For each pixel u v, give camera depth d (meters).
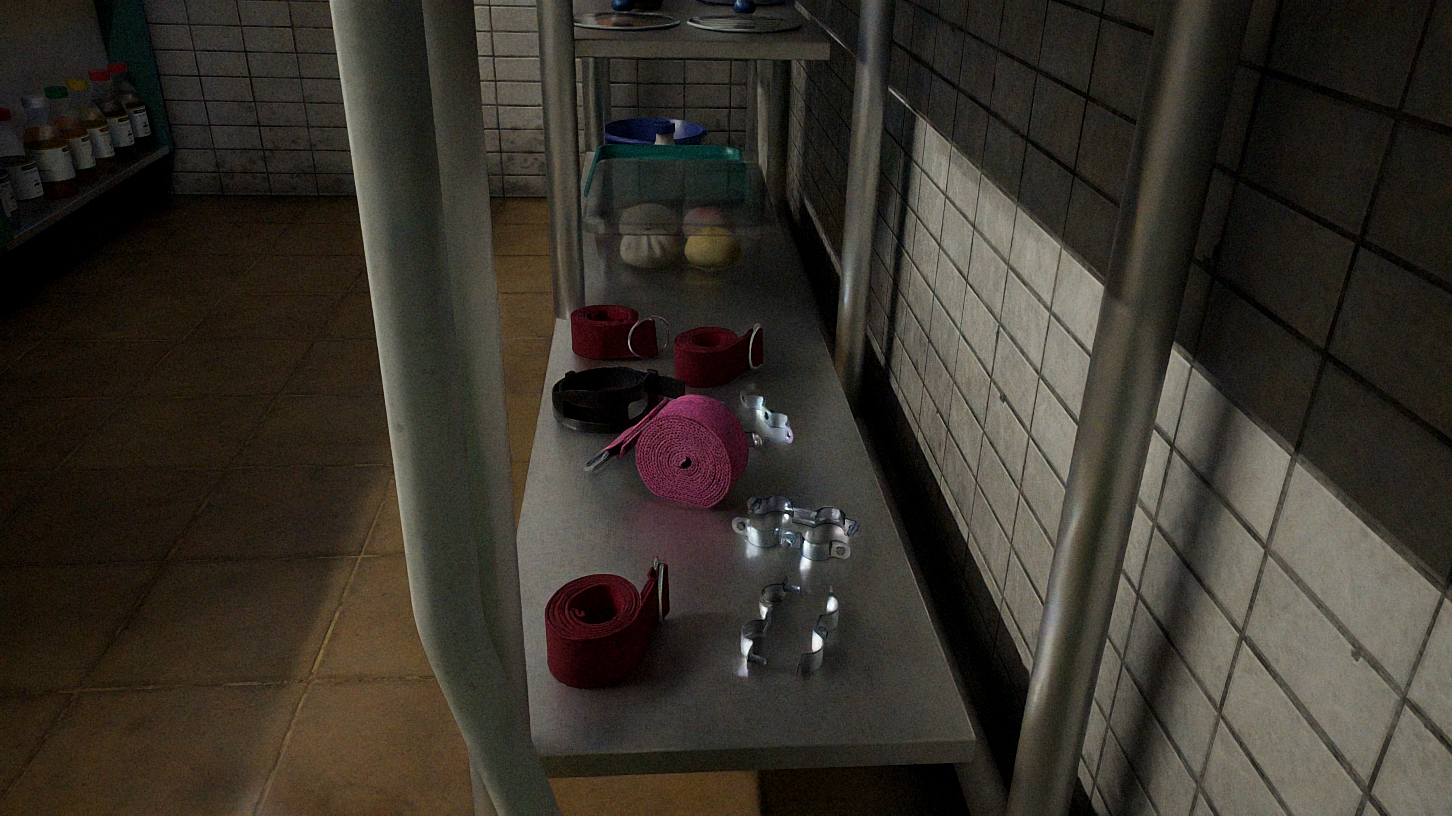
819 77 1.785
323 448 1.390
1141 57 0.635
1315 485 0.475
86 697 0.979
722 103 2.368
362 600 1.111
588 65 1.844
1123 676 0.668
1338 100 0.458
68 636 1.053
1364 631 0.445
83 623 1.070
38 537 1.200
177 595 1.113
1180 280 0.506
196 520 1.236
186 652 1.035
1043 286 0.792
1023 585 0.842
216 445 1.391
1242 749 0.537
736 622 0.741
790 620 0.744
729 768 0.645
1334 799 0.467
